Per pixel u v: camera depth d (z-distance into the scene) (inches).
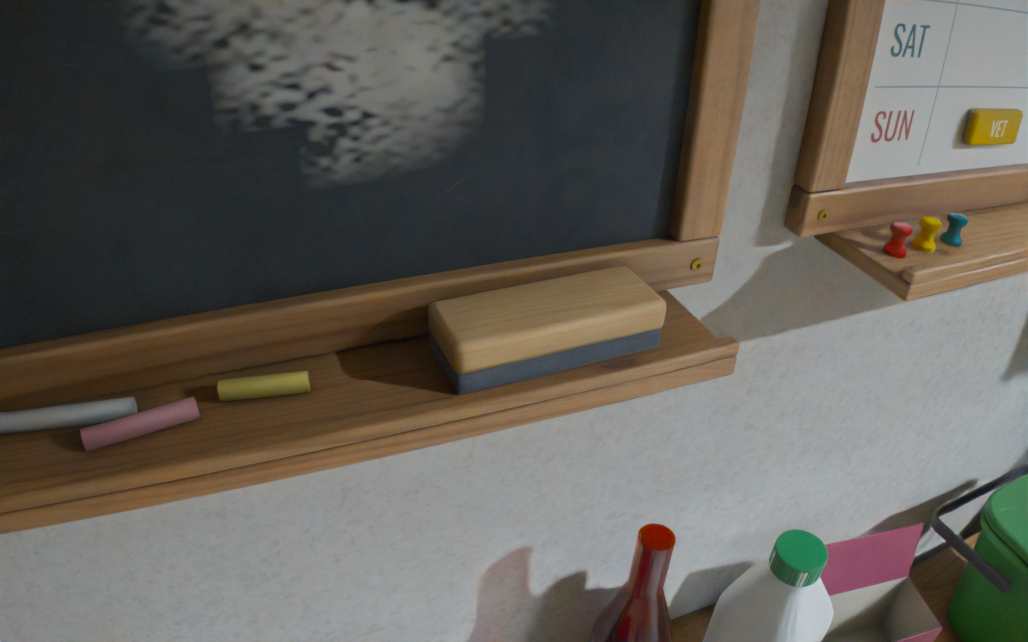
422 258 14.58
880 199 18.11
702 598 26.86
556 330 13.65
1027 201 21.03
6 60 9.86
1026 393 29.56
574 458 19.82
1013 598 24.91
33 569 15.17
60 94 10.49
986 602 26.33
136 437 12.21
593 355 14.40
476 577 21.01
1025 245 17.55
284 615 18.95
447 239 14.57
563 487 20.29
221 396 12.94
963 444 29.26
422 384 13.82
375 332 14.58
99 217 11.74
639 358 14.21
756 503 24.67
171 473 11.31
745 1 13.73
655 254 16.22
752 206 17.53
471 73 12.97
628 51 13.86
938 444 28.18
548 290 14.62
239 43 11.23
